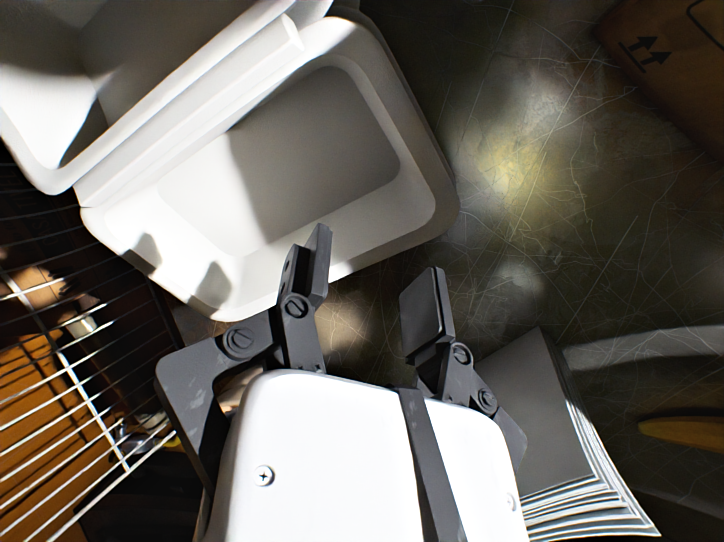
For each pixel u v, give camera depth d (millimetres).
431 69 265
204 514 103
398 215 263
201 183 282
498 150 275
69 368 562
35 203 554
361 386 119
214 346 120
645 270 283
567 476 197
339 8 180
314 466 96
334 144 259
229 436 100
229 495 87
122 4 252
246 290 316
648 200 264
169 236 292
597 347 316
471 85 263
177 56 241
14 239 528
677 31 190
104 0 254
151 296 697
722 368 301
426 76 267
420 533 96
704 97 210
